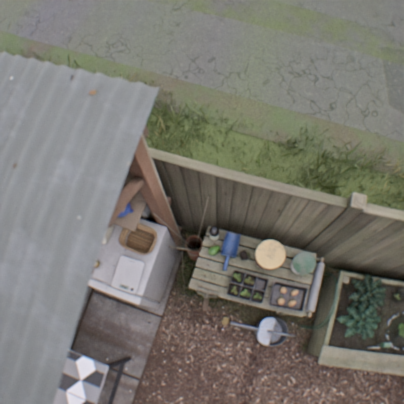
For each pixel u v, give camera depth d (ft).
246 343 8.501
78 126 3.662
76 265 3.105
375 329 7.442
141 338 8.566
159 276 8.044
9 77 3.986
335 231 6.513
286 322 8.792
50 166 3.549
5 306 2.961
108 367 6.381
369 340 7.271
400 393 7.442
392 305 7.763
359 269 9.036
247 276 7.076
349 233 6.584
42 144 3.634
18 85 3.910
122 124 3.640
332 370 7.982
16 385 2.608
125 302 9.113
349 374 7.876
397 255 7.166
